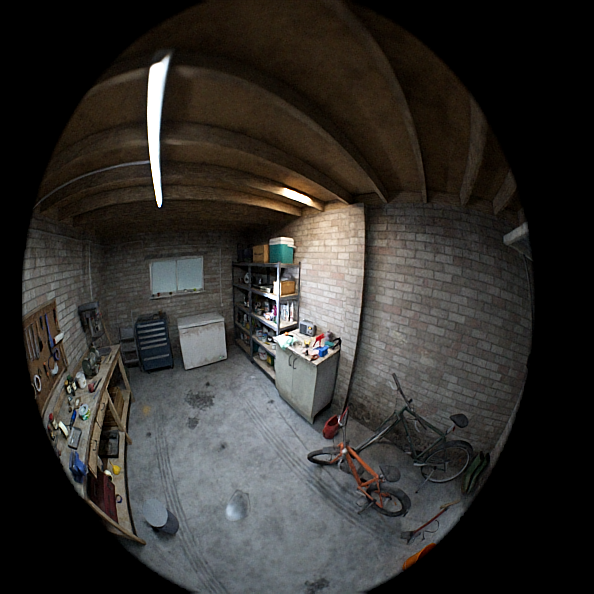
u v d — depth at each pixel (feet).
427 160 1.926
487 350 1.582
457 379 2.571
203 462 4.172
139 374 7.720
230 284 12.741
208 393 7.846
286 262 8.109
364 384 5.850
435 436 2.858
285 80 1.301
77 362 2.418
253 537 1.955
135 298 8.142
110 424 2.997
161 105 0.918
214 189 5.139
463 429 1.802
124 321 7.672
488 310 1.652
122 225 5.748
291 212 7.547
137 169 2.334
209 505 2.684
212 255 11.457
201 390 7.964
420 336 3.947
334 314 6.992
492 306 1.492
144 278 8.444
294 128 2.448
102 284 5.959
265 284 10.614
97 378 2.755
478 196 1.381
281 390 7.698
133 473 2.334
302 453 4.980
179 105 1.365
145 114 1.135
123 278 7.376
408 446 3.432
